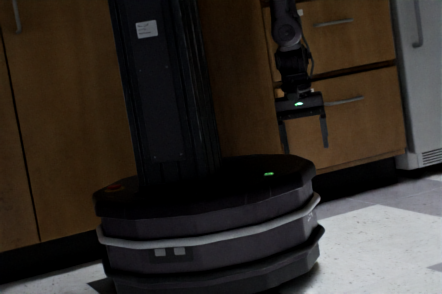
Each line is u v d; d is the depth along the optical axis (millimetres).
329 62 2584
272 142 2600
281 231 1784
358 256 2020
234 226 1731
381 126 2675
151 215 1730
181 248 1733
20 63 2205
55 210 2265
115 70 2311
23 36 2205
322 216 2489
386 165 2786
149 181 1813
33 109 2226
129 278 1795
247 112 2719
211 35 2856
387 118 2682
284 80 1930
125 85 1792
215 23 2808
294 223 1810
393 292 1724
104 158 2312
